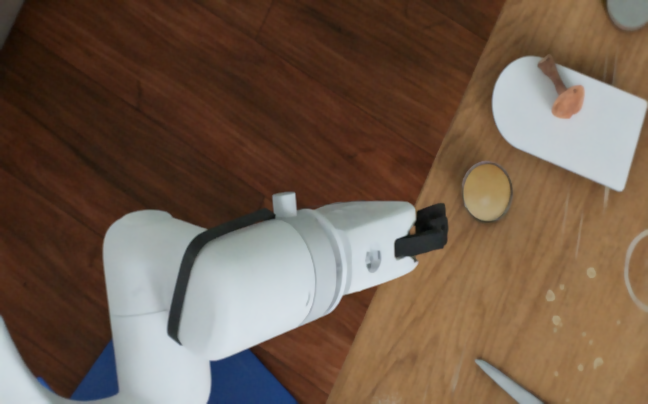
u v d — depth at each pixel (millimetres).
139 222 1054
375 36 2335
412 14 2332
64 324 2330
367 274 1105
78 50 2388
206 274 993
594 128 1348
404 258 1140
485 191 1318
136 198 2344
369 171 2307
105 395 2293
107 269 1058
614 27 1385
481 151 1383
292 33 2351
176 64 2366
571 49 1386
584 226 1363
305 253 1058
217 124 2345
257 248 1025
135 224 1054
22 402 1006
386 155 2307
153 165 2348
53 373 2321
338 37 2341
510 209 1373
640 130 1369
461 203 1379
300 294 1049
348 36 2340
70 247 2345
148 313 1043
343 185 2308
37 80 2389
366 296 2281
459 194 1380
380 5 2340
